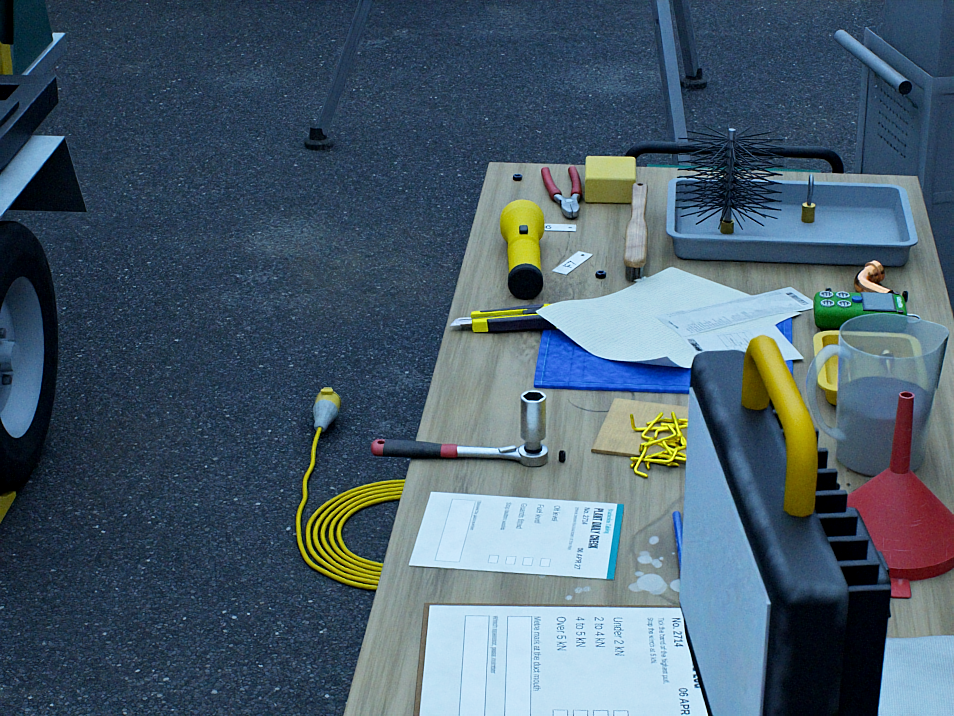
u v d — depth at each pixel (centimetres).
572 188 295.4
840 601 84.4
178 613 357.3
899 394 202.7
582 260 275.0
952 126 388.4
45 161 389.7
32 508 389.9
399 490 394.3
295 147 564.6
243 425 419.5
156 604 359.9
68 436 415.7
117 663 343.6
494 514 215.6
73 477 400.6
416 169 548.7
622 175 292.3
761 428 96.4
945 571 204.6
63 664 343.4
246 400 429.5
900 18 396.3
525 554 208.4
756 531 88.9
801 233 282.2
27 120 397.9
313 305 471.6
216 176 545.4
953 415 234.8
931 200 394.0
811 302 262.5
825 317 253.1
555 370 245.0
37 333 403.4
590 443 229.6
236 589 364.1
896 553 203.3
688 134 571.5
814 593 84.2
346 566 370.2
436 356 447.4
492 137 570.3
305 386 435.0
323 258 495.8
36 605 359.7
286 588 364.4
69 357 448.4
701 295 264.6
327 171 547.9
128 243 505.2
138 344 453.9
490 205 293.1
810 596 84.2
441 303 472.0
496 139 568.9
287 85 612.1
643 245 270.8
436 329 459.6
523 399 222.2
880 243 269.8
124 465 404.8
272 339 455.7
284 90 608.0
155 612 357.6
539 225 276.5
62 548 376.8
